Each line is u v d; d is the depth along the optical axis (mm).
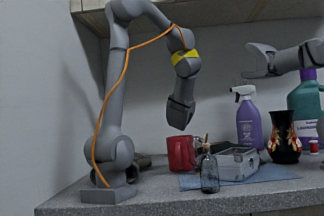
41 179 620
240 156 632
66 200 614
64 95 788
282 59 761
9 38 541
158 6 897
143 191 634
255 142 1029
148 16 748
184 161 790
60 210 564
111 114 618
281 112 763
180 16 1011
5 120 509
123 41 656
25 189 550
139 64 1189
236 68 1164
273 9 1019
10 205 491
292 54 734
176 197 567
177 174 771
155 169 867
